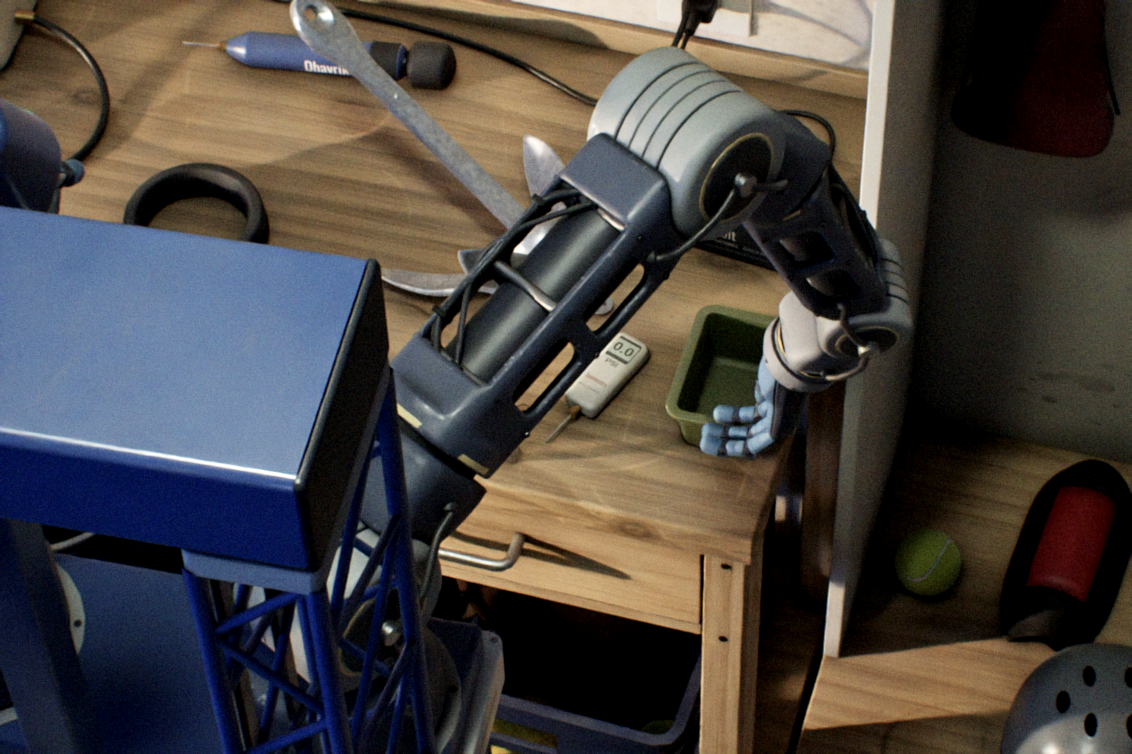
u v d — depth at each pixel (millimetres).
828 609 2818
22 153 1453
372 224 2636
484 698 2055
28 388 1170
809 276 2087
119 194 2663
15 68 2764
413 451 1841
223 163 2684
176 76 2754
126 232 1221
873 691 2855
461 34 2782
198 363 1177
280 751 1411
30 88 2748
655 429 2490
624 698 3195
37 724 1795
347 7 2807
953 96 2685
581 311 1865
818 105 2719
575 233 1882
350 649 1443
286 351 1180
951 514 2984
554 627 3099
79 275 1207
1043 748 2703
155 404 1165
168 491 1159
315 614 1206
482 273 1888
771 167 1917
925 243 2849
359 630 1841
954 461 3026
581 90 2735
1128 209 2733
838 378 2215
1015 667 2870
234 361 1178
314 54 2726
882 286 2126
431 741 1495
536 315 1872
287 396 1166
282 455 1148
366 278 1204
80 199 2660
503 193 2535
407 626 1411
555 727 2906
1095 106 2547
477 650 2041
